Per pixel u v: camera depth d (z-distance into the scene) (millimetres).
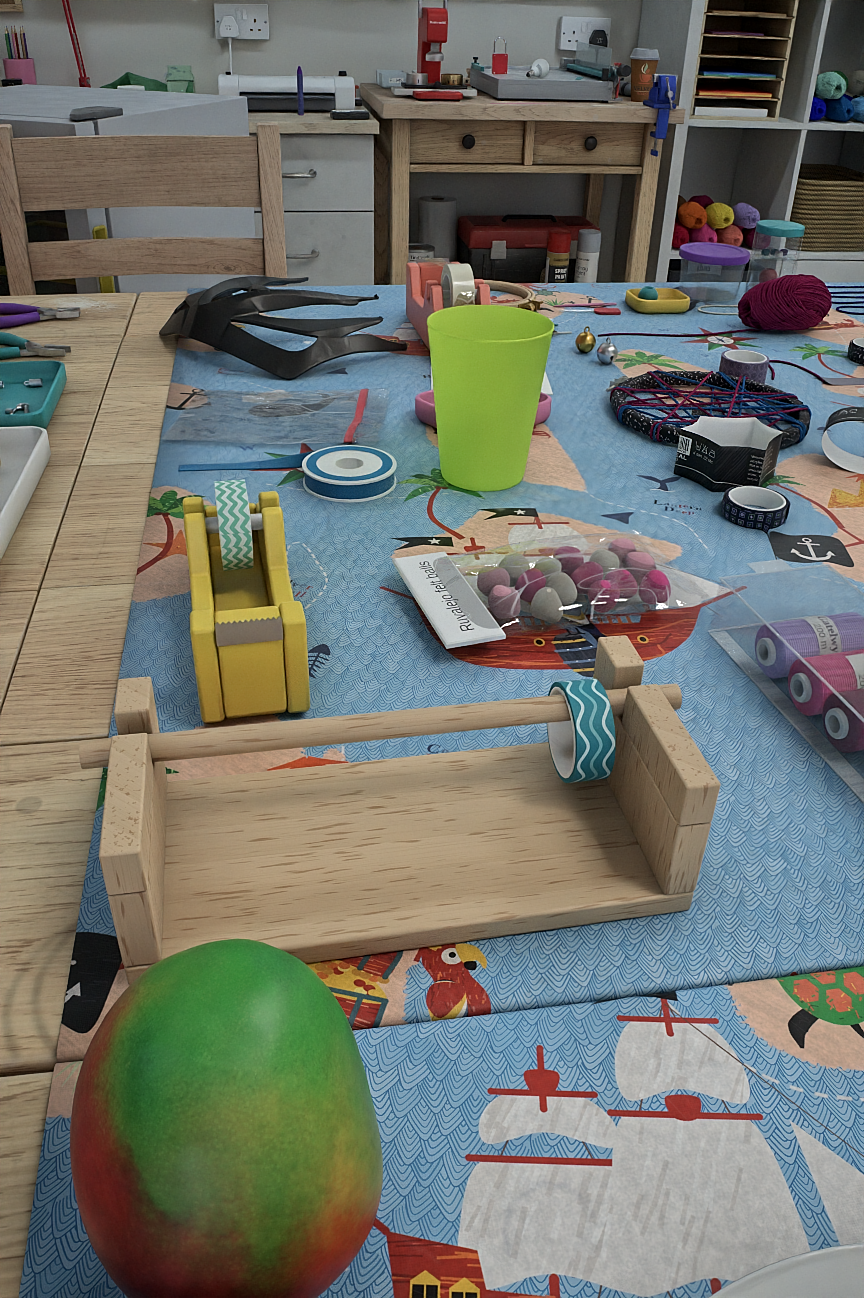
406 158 2543
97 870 368
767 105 2790
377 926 338
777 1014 324
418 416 740
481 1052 310
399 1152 283
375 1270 256
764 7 2760
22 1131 286
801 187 2885
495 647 499
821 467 698
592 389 816
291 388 799
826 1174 280
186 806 384
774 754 435
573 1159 282
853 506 647
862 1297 238
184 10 2724
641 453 708
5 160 1308
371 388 803
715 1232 266
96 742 347
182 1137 212
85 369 831
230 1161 212
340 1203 224
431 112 2444
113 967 333
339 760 424
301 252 2566
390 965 337
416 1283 253
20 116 1430
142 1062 218
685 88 2658
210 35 2767
